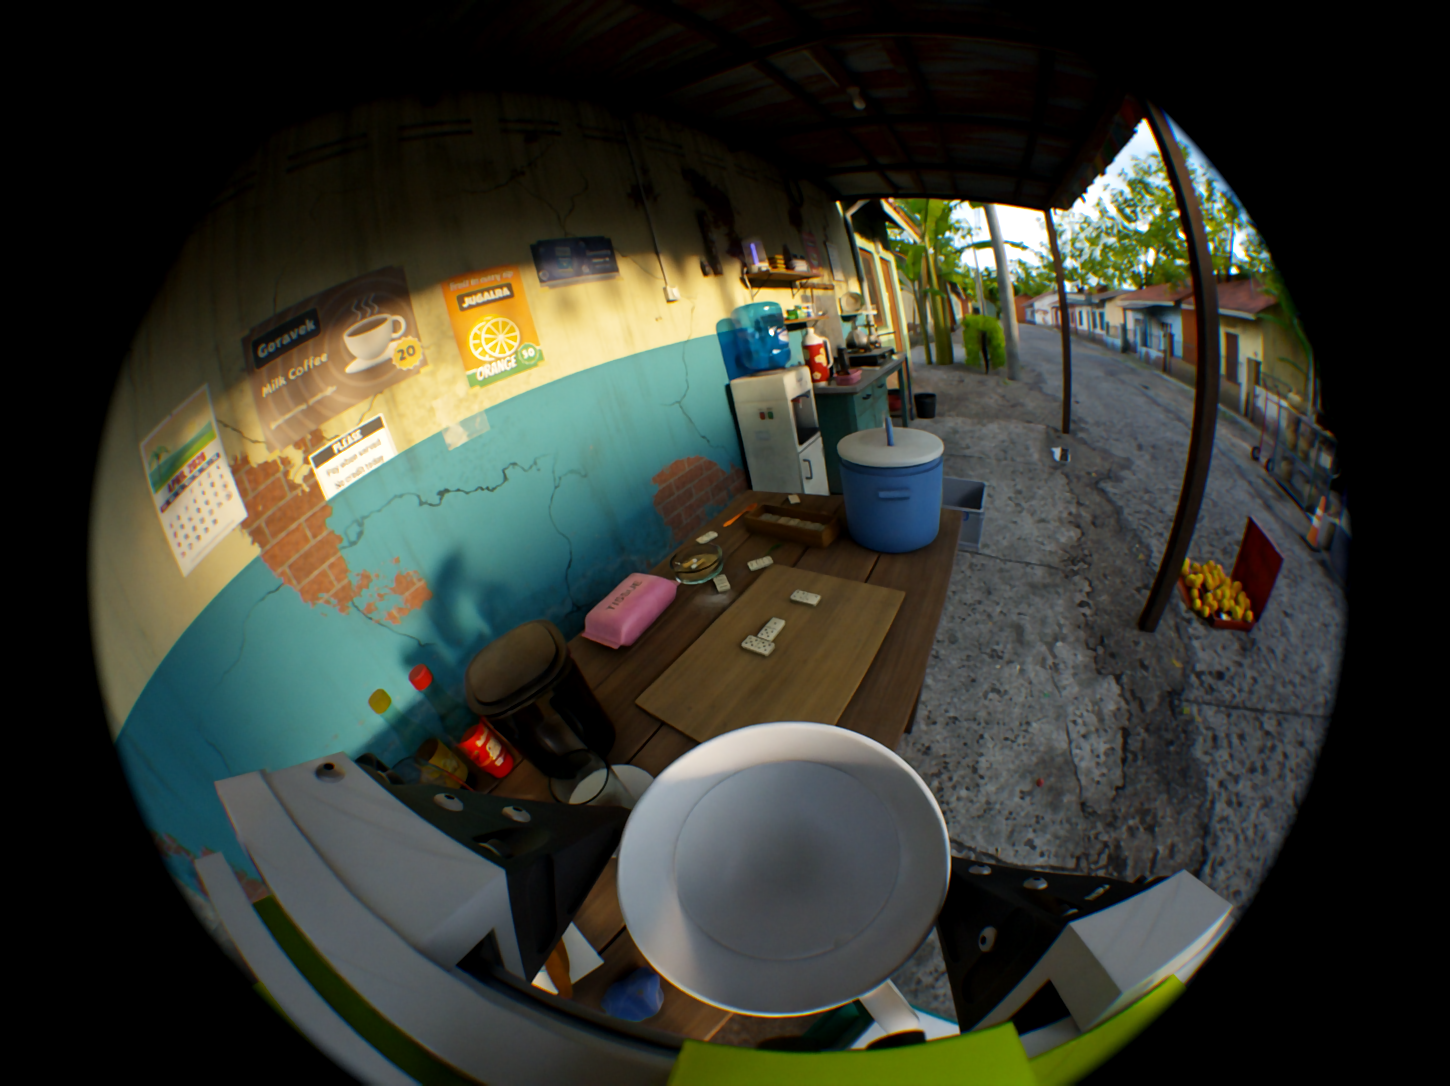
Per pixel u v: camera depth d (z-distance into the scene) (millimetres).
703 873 108
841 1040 295
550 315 1160
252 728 474
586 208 1104
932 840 69
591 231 1164
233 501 441
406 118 352
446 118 469
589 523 1489
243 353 353
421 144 475
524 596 1302
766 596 703
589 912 302
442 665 1061
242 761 412
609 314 1357
